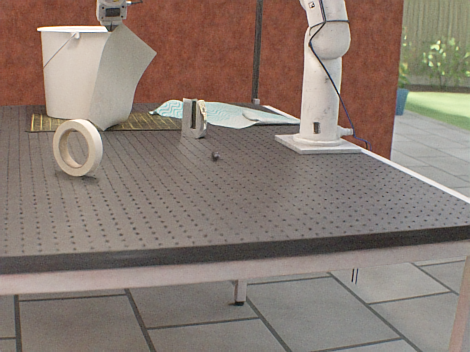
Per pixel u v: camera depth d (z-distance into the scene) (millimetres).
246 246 1003
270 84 3832
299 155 1601
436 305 2616
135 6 3467
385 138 4175
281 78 3843
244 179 1355
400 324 2446
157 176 1346
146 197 1199
